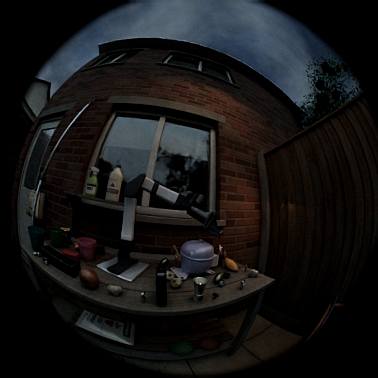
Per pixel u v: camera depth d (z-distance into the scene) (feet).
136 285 0.959
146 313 0.557
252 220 3.342
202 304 0.785
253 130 4.487
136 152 7.502
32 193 0.869
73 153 2.060
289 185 2.680
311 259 1.469
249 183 3.628
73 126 2.132
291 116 8.091
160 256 2.157
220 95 4.468
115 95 2.853
